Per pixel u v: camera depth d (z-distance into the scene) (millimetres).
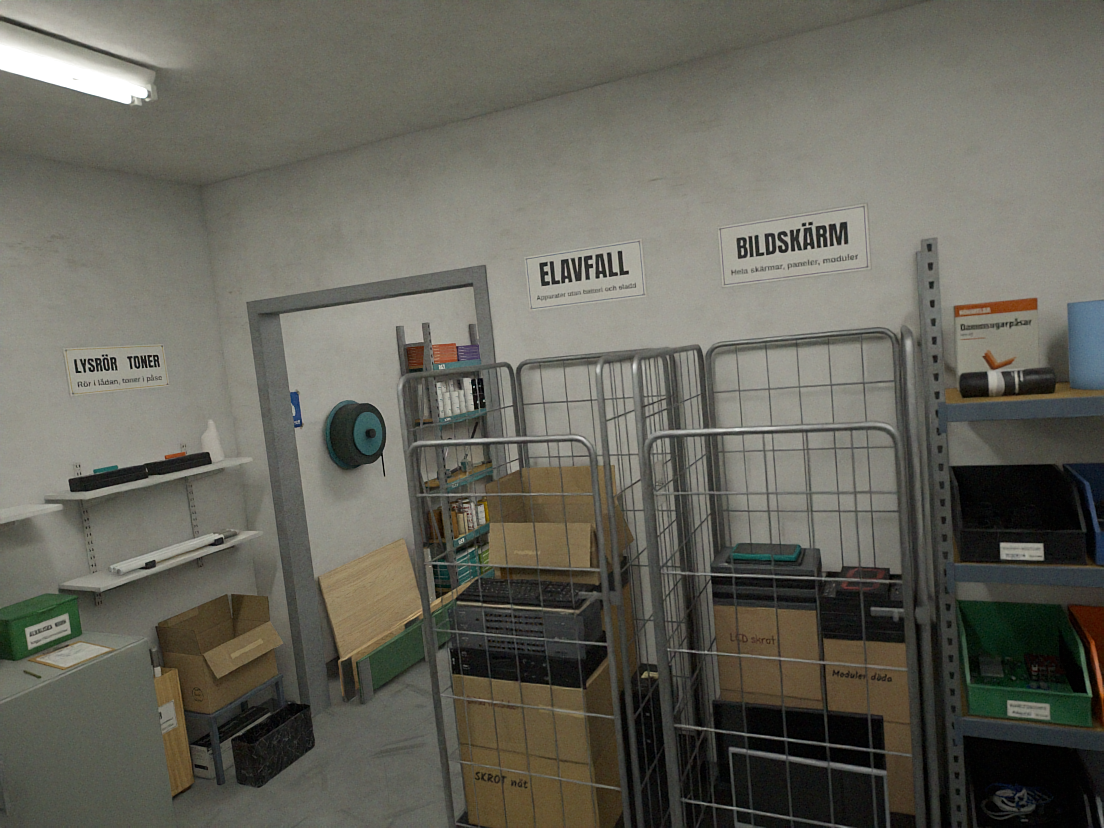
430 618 2362
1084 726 1999
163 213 3444
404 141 3132
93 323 3116
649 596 2930
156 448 3350
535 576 2634
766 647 2442
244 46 2142
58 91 2330
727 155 2602
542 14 2126
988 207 2302
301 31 2083
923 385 2402
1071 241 2226
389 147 3166
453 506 5379
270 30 2058
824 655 2356
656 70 2665
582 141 2812
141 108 2541
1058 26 2175
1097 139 2170
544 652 2311
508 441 2155
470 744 2442
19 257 2864
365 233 3272
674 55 2538
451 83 2594
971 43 2268
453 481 5108
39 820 2307
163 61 2189
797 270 2551
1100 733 1960
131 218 3297
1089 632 2292
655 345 2794
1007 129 2257
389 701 3865
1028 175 2250
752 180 2578
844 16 2351
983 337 2221
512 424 3088
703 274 2687
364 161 3227
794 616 2391
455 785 3051
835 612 2323
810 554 2502
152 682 2673
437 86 2609
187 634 3181
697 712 2859
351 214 3290
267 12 1954
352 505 4523
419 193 3133
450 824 2421
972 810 2170
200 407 3573
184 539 3456
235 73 2326
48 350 2944
